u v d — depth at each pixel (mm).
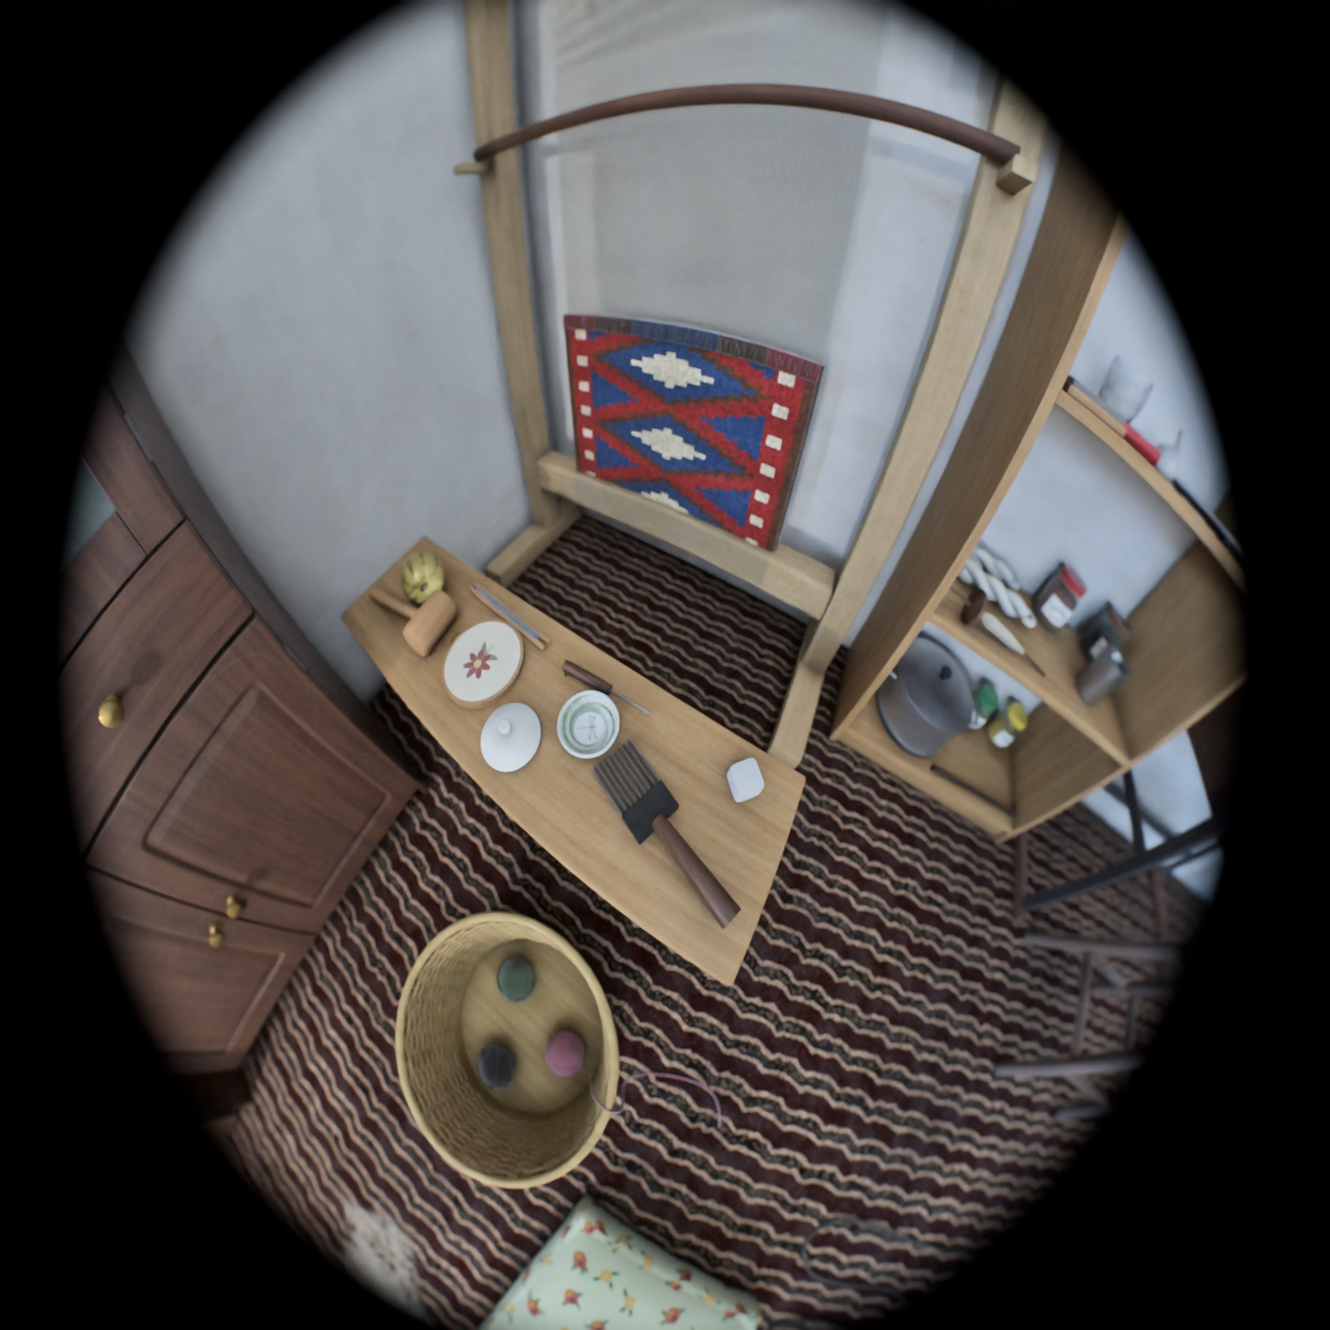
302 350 410
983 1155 297
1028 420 277
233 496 395
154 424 178
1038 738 647
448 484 876
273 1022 401
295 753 403
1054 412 376
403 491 758
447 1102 357
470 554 1051
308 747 424
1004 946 541
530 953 591
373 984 511
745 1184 366
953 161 253
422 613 570
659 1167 390
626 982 578
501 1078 422
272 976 387
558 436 1156
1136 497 319
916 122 180
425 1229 263
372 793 577
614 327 632
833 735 843
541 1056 489
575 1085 466
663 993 569
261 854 362
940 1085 411
